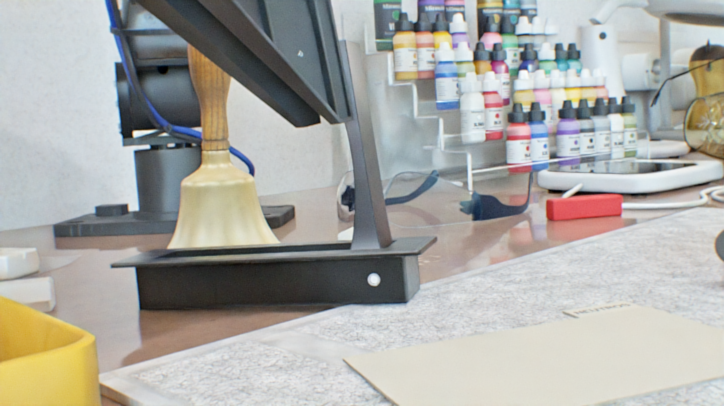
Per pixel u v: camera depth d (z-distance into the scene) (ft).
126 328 1.183
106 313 1.281
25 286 1.303
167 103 2.037
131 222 2.114
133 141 2.108
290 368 0.916
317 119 1.201
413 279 1.205
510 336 0.973
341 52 1.157
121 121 2.073
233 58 1.097
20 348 0.909
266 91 1.136
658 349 0.893
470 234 1.829
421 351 0.934
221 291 1.238
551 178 2.499
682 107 4.308
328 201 2.616
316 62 1.114
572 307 1.108
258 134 2.935
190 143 2.204
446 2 3.185
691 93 4.260
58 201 2.492
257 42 1.026
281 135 2.999
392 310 1.146
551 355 0.893
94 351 0.754
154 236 2.070
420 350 0.938
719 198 2.108
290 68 1.051
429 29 2.949
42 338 0.851
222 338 1.102
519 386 0.804
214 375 0.906
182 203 1.598
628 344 0.917
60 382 0.718
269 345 1.010
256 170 2.939
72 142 2.508
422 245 1.166
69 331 0.791
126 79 2.027
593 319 1.025
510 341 0.953
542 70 3.041
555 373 0.835
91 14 2.523
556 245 1.639
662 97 4.099
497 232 1.836
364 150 1.169
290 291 1.208
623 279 1.254
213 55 1.103
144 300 1.275
